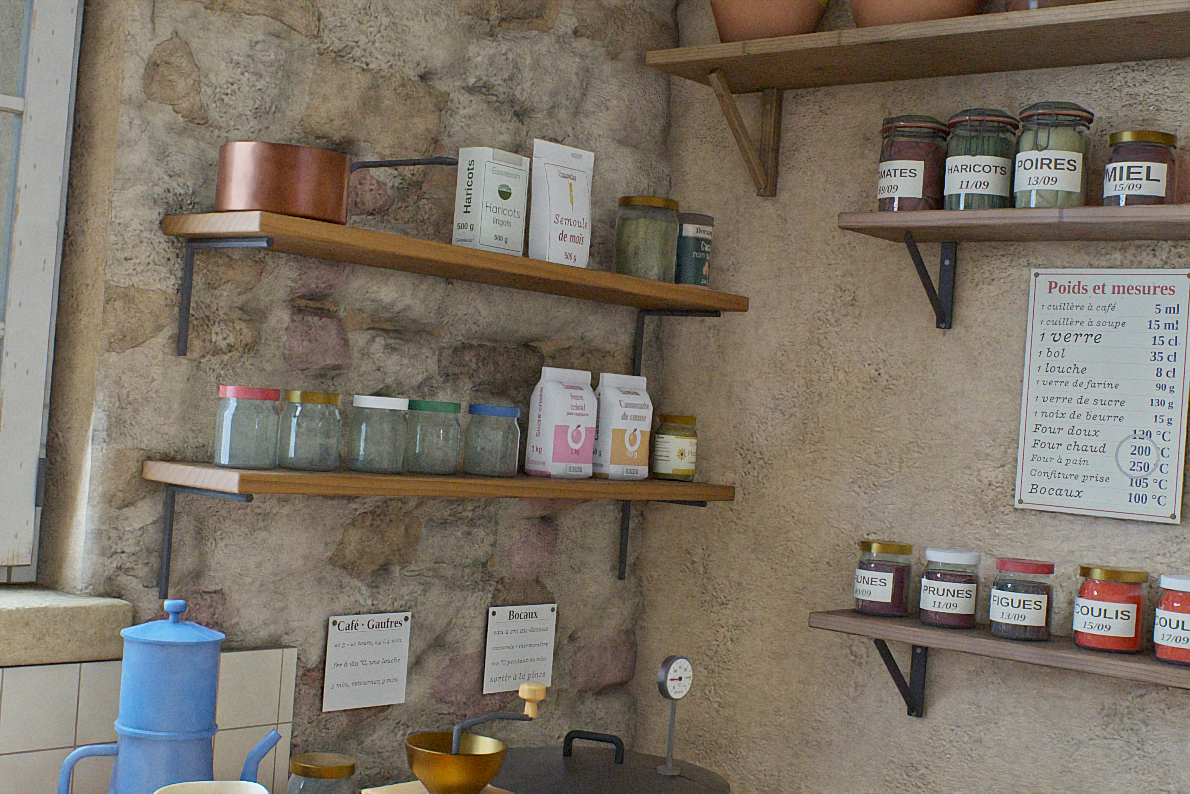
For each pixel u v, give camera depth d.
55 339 2.034
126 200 1.952
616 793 2.069
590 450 2.403
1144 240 2.196
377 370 2.283
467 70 2.403
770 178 2.585
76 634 1.876
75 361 1.997
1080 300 2.247
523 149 2.499
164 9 2.006
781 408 2.586
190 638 1.729
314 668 2.195
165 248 1.986
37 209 1.958
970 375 2.363
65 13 1.973
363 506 2.262
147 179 1.968
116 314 1.952
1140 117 2.210
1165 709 2.136
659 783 2.122
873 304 2.483
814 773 2.502
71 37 1.981
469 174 2.228
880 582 2.300
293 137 2.172
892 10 2.238
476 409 2.239
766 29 2.406
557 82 2.531
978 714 2.314
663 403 2.745
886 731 2.413
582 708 2.675
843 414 2.509
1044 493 2.264
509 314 2.467
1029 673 2.266
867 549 2.317
